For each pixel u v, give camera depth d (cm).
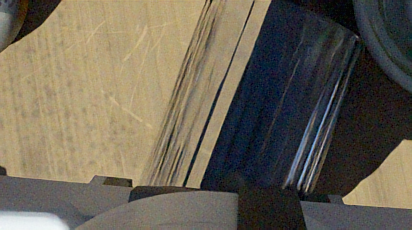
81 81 34.5
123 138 34.3
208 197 14.8
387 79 34.6
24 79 34.5
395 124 34.4
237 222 12.9
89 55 34.6
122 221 13.8
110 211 15.0
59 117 34.4
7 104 34.4
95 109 34.4
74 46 34.7
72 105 34.4
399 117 34.4
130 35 34.7
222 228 12.9
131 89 34.5
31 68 34.6
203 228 12.8
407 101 34.5
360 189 34.1
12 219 18.0
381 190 34.1
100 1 34.9
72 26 34.8
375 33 32.8
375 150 34.3
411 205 34.0
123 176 34.1
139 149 34.2
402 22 33.8
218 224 13.1
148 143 34.3
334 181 34.1
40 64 34.6
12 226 18.0
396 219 24.3
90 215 21.6
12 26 33.3
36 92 34.5
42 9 34.9
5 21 33.1
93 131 34.3
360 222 23.6
